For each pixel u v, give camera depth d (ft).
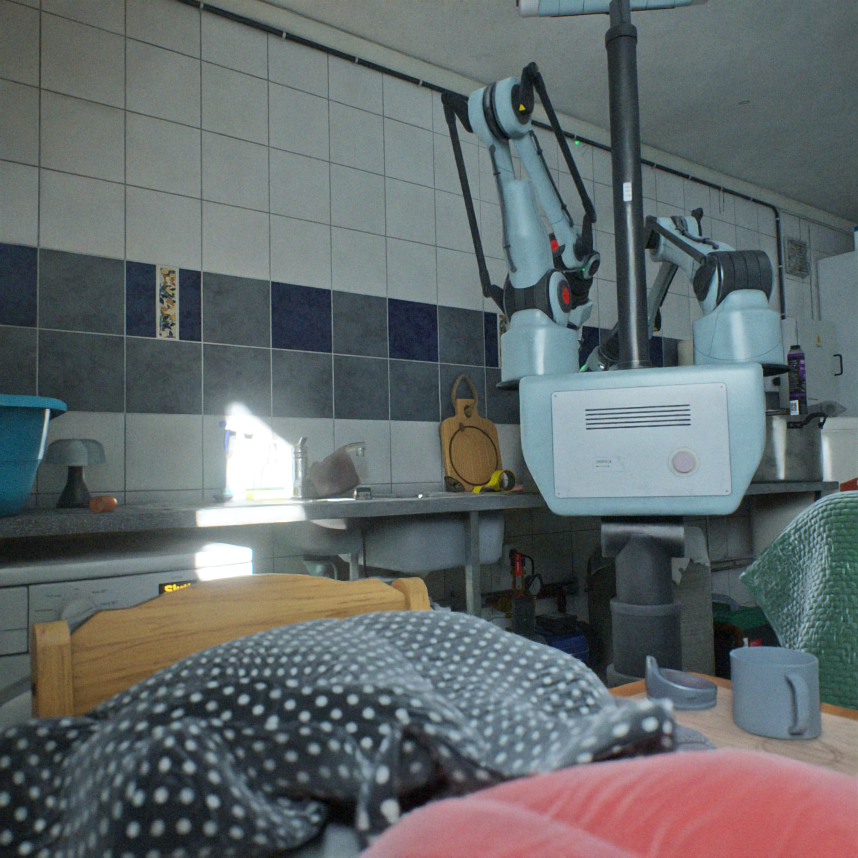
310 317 7.084
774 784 0.768
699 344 4.229
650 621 4.063
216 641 2.211
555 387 4.117
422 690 1.219
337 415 7.185
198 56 6.606
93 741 1.096
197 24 6.620
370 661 1.448
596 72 8.236
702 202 10.969
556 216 4.735
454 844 0.745
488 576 8.147
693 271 4.584
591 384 4.059
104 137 6.094
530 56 7.890
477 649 1.628
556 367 4.369
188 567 4.205
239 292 6.685
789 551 3.209
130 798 0.938
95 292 5.975
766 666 2.258
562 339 4.401
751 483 8.518
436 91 8.165
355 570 6.043
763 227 11.908
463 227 8.263
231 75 6.776
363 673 1.384
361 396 7.356
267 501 5.830
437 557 5.703
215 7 6.702
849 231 13.552
